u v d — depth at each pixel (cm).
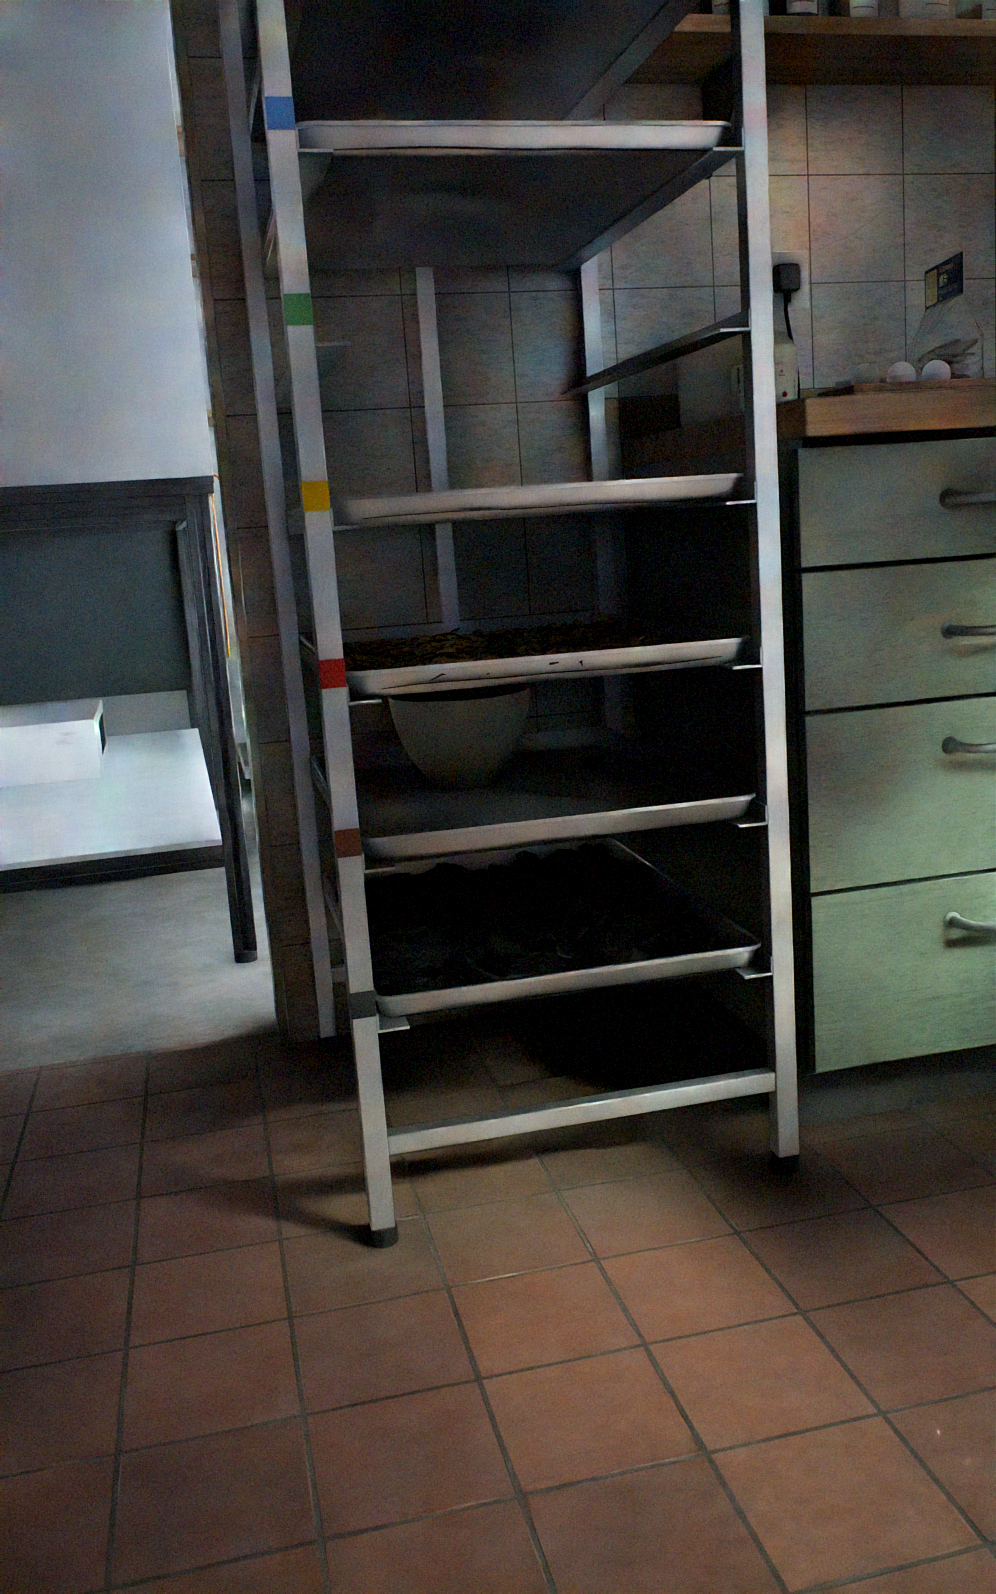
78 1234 148.4
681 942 153.2
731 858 171.0
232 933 238.7
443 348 189.3
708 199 194.5
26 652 459.0
